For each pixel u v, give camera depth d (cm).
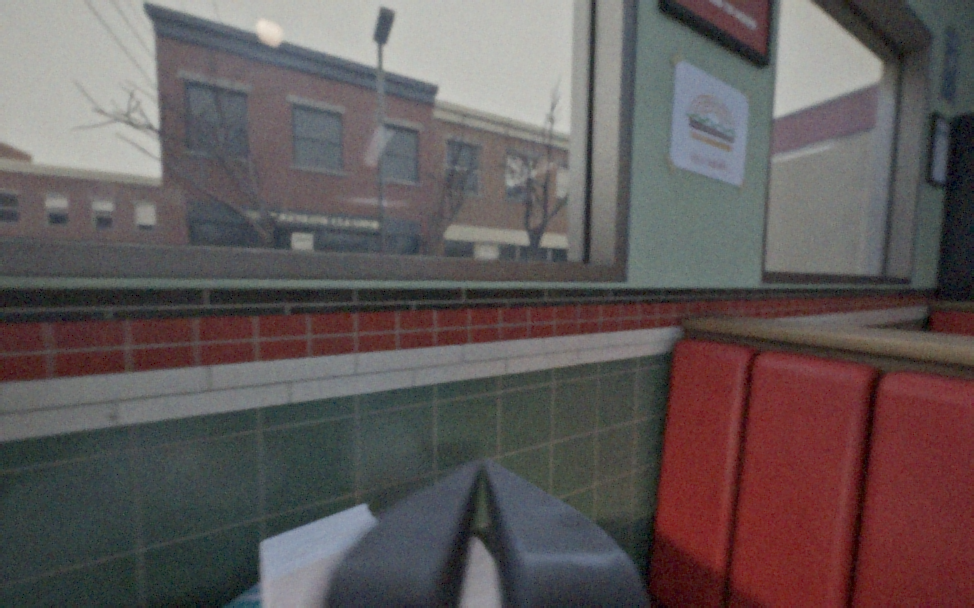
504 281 55.4
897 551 43.1
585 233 72.3
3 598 31.8
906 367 47.5
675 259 74.1
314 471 43.3
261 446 40.5
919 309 156.4
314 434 43.1
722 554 60.9
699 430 65.6
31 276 31.9
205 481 38.2
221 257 38.3
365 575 5.8
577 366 62.7
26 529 32.2
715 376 63.8
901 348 47.0
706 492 63.6
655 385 73.2
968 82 171.6
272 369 40.6
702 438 65.0
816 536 49.9
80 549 33.9
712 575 61.7
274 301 40.1
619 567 6.0
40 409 32.1
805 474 51.5
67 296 32.4
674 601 67.3
